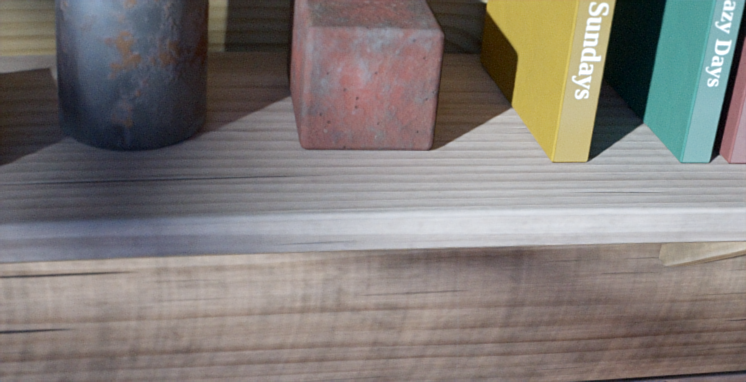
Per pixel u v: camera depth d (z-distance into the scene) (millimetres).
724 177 597
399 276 770
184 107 530
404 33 531
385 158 557
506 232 536
